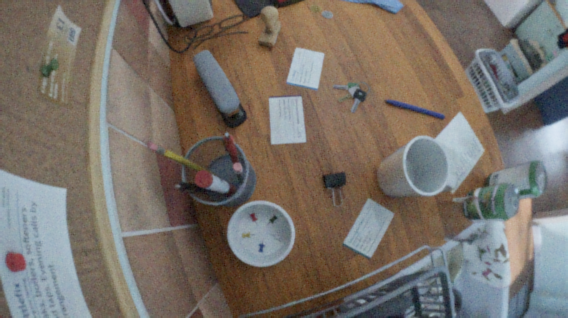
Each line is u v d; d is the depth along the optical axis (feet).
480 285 1.407
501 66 4.126
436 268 0.677
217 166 1.187
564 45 2.091
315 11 1.464
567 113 3.415
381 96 1.309
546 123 4.617
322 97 1.298
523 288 3.354
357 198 1.164
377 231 1.120
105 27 0.539
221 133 1.241
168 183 0.898
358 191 1.173
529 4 4.031
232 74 1.330
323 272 1.070
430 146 0.959
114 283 0.351
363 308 0.649
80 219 0.339
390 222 1.132
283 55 1.366
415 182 1.146
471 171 1.201
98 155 0.449
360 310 0.646
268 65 1.347
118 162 0.567
